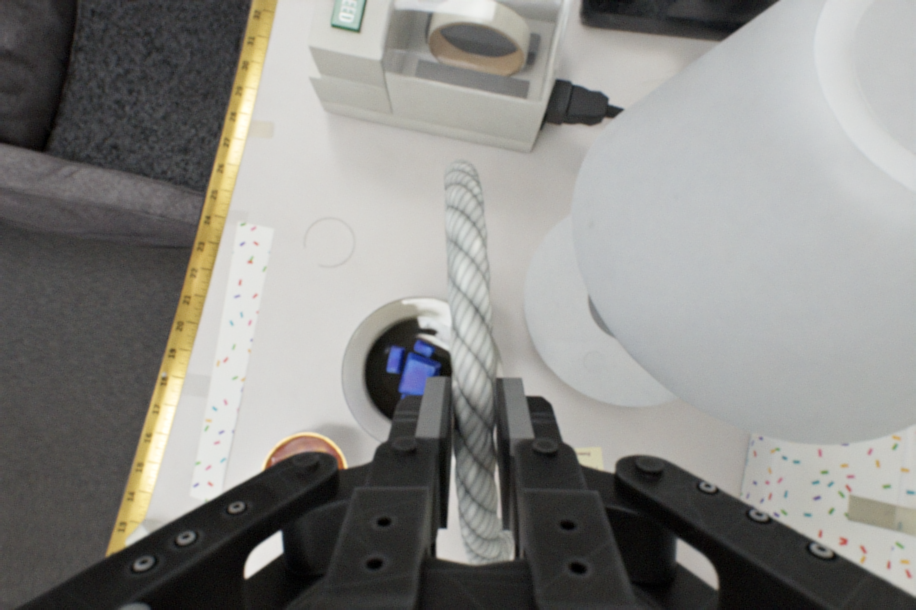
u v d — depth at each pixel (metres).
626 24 0.581
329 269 0.572
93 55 1.477
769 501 0.492
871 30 0.217
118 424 1.460
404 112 0.545
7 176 1.266
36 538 1.434
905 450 0.492
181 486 0.551
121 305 1.492
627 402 0.539
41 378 1.474
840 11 0.217
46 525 1.437
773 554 0.093
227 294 0.569
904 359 0.228
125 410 1.463
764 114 0.214
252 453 0.554
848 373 0.237
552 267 0.553
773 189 0.213
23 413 1.465
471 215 0.168
